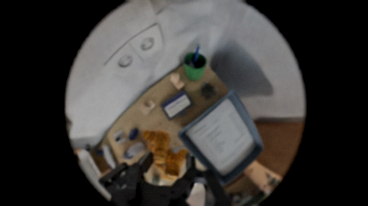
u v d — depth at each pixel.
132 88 0.274
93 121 0.193
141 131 0.323
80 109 0.105
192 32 0.205
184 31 0.187
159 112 0.328
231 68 0.618
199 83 0.333
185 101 0.311
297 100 0.139
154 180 0.256
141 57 0.179
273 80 0.293
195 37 0.237
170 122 0.323
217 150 0.295
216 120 0.307
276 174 0.111
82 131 0.143
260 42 0.218
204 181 0.067
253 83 0.490
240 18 0.172
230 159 0.287
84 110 0.125
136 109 0.334
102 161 0.278
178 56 0.295
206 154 0.296
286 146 0.166
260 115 0.586
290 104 0.209
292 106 0.193
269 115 0.462
